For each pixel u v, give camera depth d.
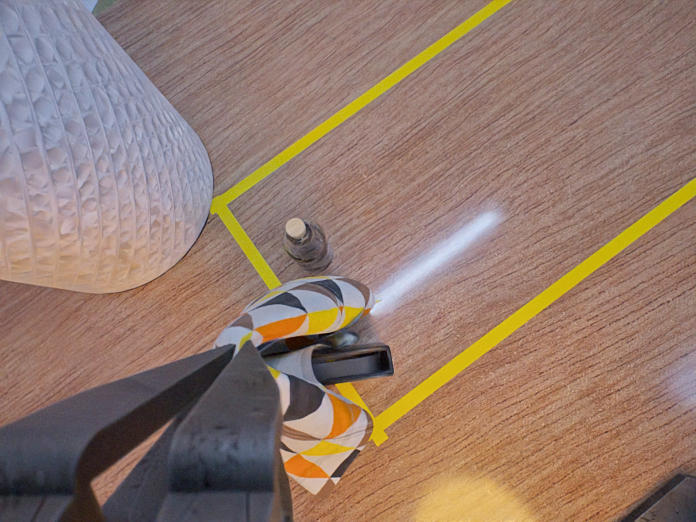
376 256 0.373
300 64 0.424
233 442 0.066
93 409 0.078
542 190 0.374
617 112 0.384
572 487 0.320
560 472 0.323
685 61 0.390
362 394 0.348
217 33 0.441
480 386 0.342
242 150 0.408
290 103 0.415
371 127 0.402
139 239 0.316
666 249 0.354
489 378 0.342
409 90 0.407
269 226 0.388
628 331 0.342
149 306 0.380
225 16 0.445
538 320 0.349
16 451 0.066
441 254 0.369
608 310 0.347
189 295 0.380
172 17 0.450
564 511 0.317
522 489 0.323
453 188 0.381
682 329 0.339
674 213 0.360
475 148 0.388
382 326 0.359
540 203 0.372
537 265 0.360
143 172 0.285
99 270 0.316
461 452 0.332
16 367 0.378
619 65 0.395
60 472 0.064
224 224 0.392
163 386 0.092
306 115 0.411
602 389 0.334
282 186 0.396
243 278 0.379
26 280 0.296
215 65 0.432
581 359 0.340
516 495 0.322
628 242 0.357
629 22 0.404
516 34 0.411
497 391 0.340
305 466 0.218
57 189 0.228
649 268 0.351
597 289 0.351
